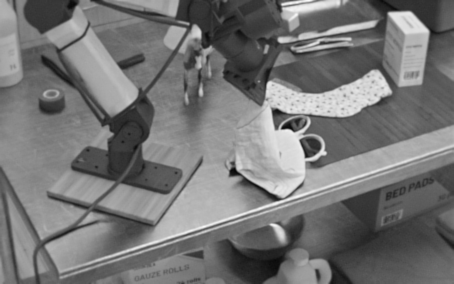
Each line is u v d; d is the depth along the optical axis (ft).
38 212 5.328
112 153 5.425
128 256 5.097
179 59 6.812
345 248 8.296
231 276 7.974
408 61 6.430
